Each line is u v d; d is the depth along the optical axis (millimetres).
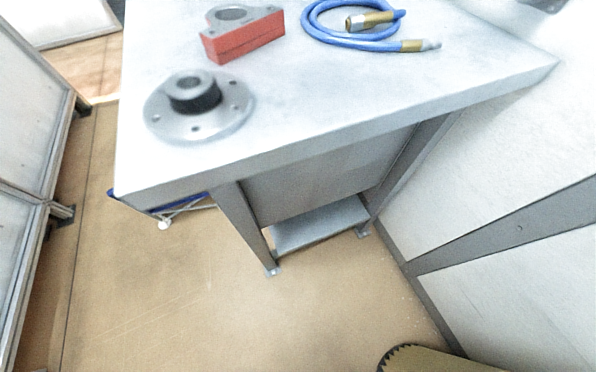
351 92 273
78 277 949
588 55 293
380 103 261
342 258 986
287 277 944
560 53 316
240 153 221
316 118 248
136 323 857
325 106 259
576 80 310
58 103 1318
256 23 306
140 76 294
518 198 429
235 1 430
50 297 908
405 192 751
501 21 366
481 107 438
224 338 830
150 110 236
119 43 2051
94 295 911
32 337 835
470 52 322
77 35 2028
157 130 219
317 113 252
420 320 857
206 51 304
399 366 686
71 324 857
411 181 704
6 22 1109
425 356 636
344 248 1010
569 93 321
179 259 988
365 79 288
